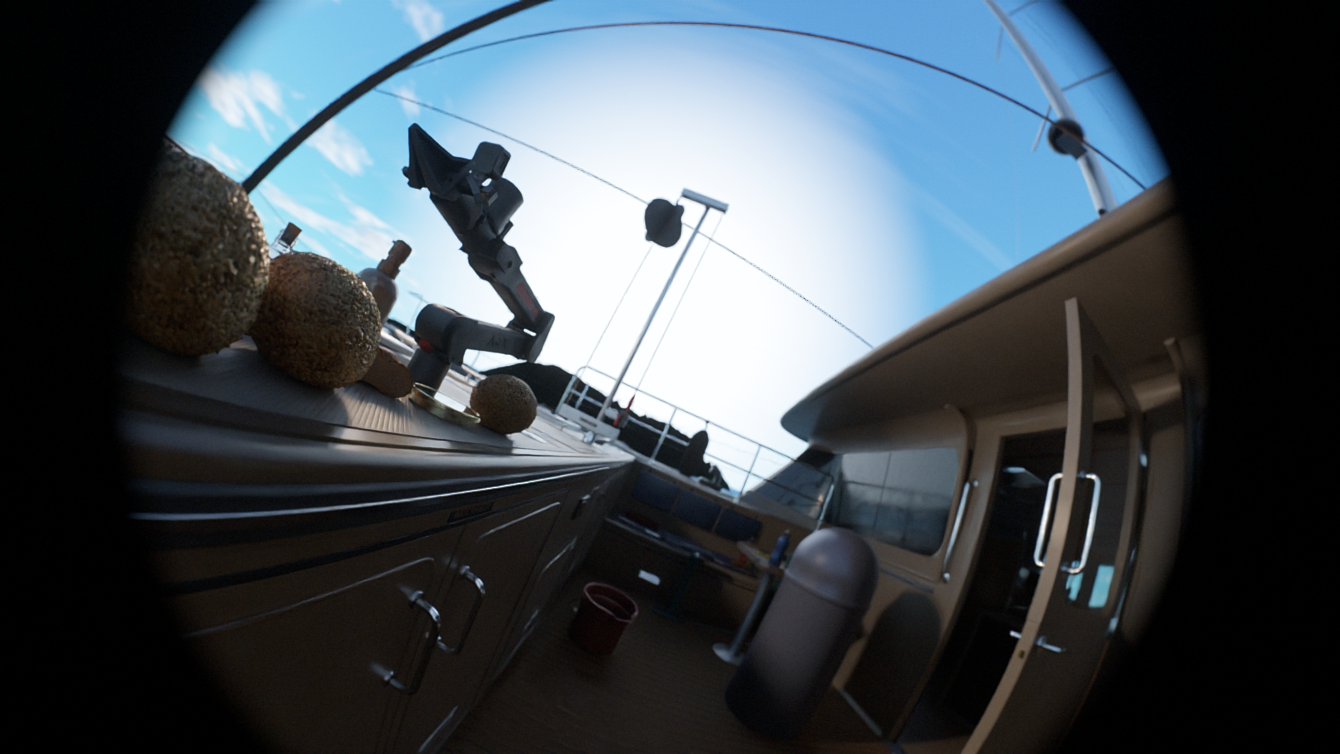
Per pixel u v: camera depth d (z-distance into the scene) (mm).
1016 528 3506
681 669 1507
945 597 1403
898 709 1211
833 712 1388
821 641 1209
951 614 1296
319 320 165
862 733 1192
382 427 214
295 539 114
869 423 2683
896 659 1461
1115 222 453
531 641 1259
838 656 1196
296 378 175
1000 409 1511
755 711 1167
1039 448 1572
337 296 175
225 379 105
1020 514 2888
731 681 1398
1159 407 588
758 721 1136
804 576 1394
